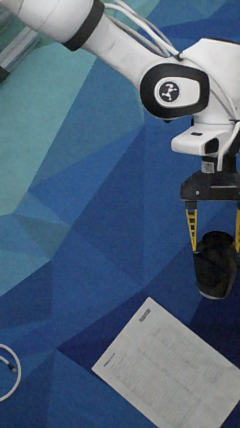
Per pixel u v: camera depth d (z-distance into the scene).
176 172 1.381
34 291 1.318
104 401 1.235
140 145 1.409
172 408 1.221
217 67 0.861
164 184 1.374
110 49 0.962
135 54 0.970
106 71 1.478
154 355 1.257
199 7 1.516
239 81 0.868
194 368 1.243
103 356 1.264
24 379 1.261
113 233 1.347
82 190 1.384
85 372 1.256
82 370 1.258
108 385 1.245
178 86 0.858
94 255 1.334
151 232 1.341
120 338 1.273
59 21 0.851
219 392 1.224
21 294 1.318
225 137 0.881
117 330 1.279
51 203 1.380
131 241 1.338
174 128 1.416
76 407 1.236
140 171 1.389
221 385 1.228
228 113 0.870
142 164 1.394
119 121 1.432
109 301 1.300
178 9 1.519
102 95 1.458
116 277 1.315
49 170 1.406
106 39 0.954
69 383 1.252
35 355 1.275
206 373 1.238
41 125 1.444
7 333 1.294
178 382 1.236
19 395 1.251
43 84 1.479
